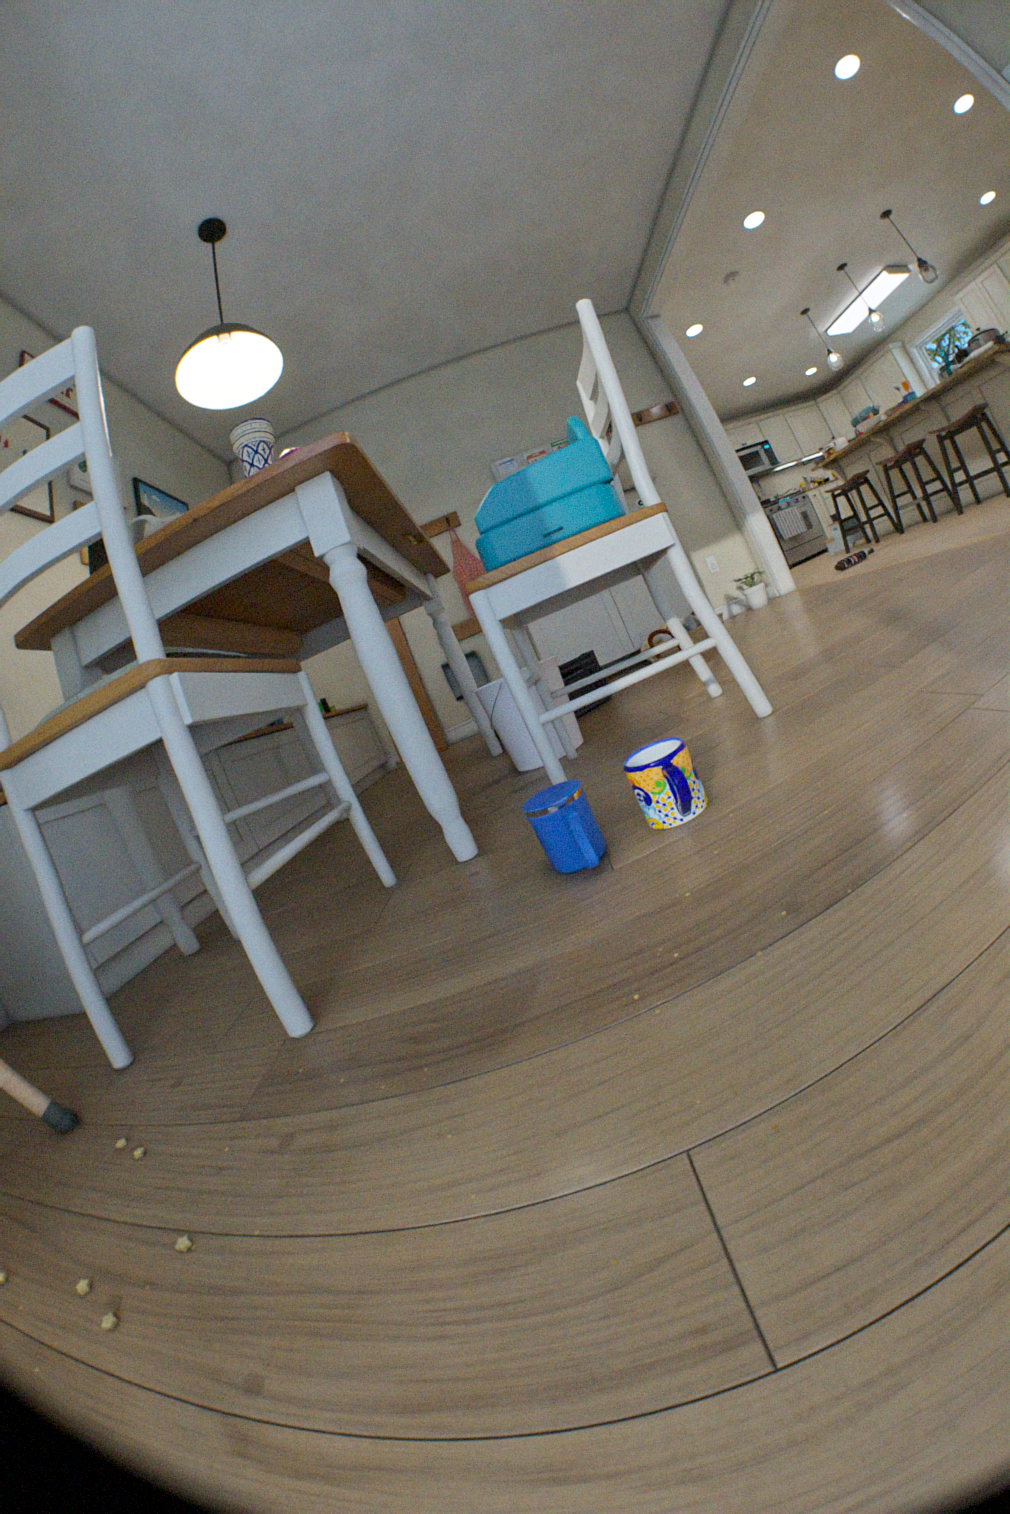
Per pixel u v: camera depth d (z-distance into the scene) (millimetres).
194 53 572
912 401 2940
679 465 3194
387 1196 174
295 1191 175
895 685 691
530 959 425
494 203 1845
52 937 483
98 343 1347
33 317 992
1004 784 331
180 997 509
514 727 1285
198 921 897
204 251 1319
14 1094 169
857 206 2513
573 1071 262
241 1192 168
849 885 335
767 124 1688
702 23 1053
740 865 446
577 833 554
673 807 598
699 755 834
